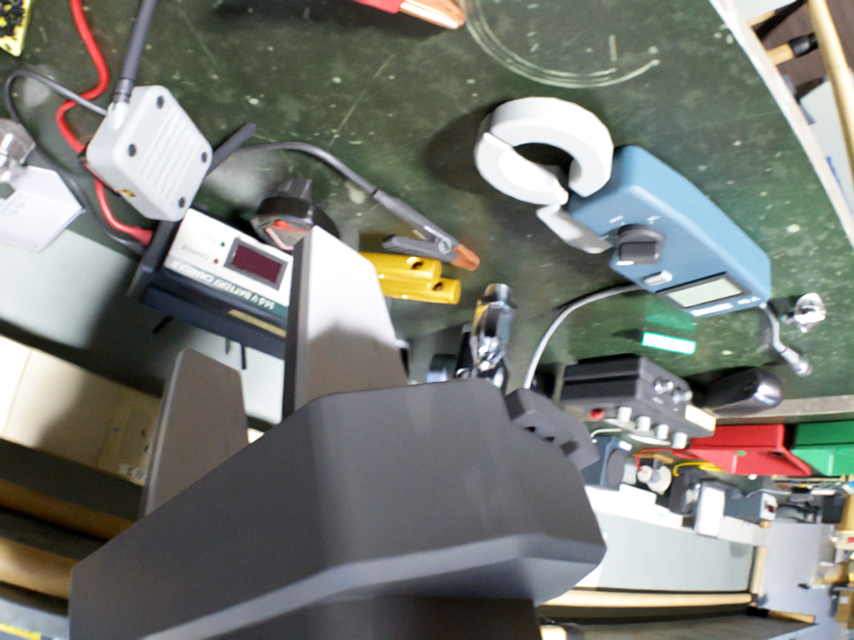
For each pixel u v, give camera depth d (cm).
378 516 5.7
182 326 62.4
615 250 27.9
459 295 43.1
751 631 106.3
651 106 20.9
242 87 26.0
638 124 22.1
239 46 23.1
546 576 7.0
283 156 31.5
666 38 17.4
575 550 6.6
